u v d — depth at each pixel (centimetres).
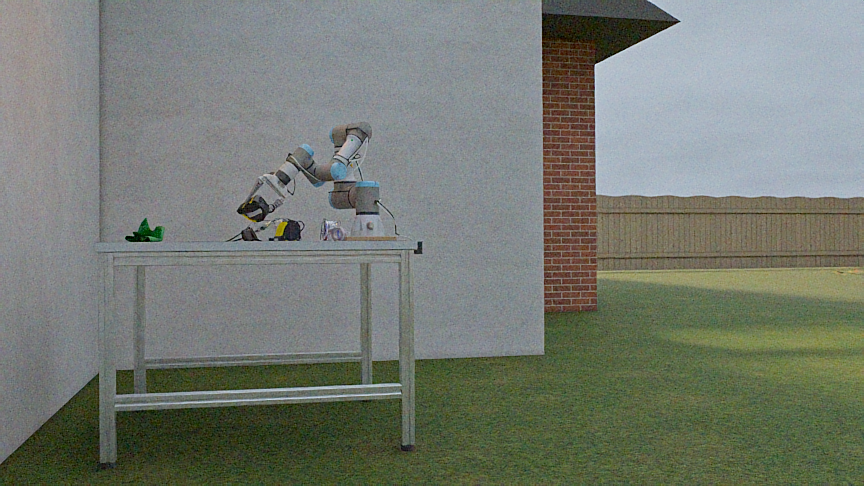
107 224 459.7
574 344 565.4
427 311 499.5
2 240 266.3
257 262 265.8
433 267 500.5
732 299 994.6
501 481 240.5
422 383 411.5
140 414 338.8
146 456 271.0
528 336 513.6
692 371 442.5
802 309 839.1
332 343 486.9
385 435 299.8
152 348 464.6
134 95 463.2
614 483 237.4
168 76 467.3
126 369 461.4
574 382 411.0
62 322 358.2
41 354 318.9
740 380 412.0
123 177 461.7
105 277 256.5
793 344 554.0
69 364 372.5
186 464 261.0
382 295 493.6
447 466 257.3
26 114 297.7
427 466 257.5
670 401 359.4
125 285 461.6
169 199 467.1
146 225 297.6
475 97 506.9
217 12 473.4
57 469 255.0
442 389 394.1
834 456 263.9
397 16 496.5
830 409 338.2
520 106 513.2
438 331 501.0
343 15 489.3
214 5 473.0
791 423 313.0
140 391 343.4
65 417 333.0
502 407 349.7
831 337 592.0
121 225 461.3
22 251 291.5
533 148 515.0
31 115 305.1
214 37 473.0
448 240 502.6
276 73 480.6
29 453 274.8
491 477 244.8
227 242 262.8
